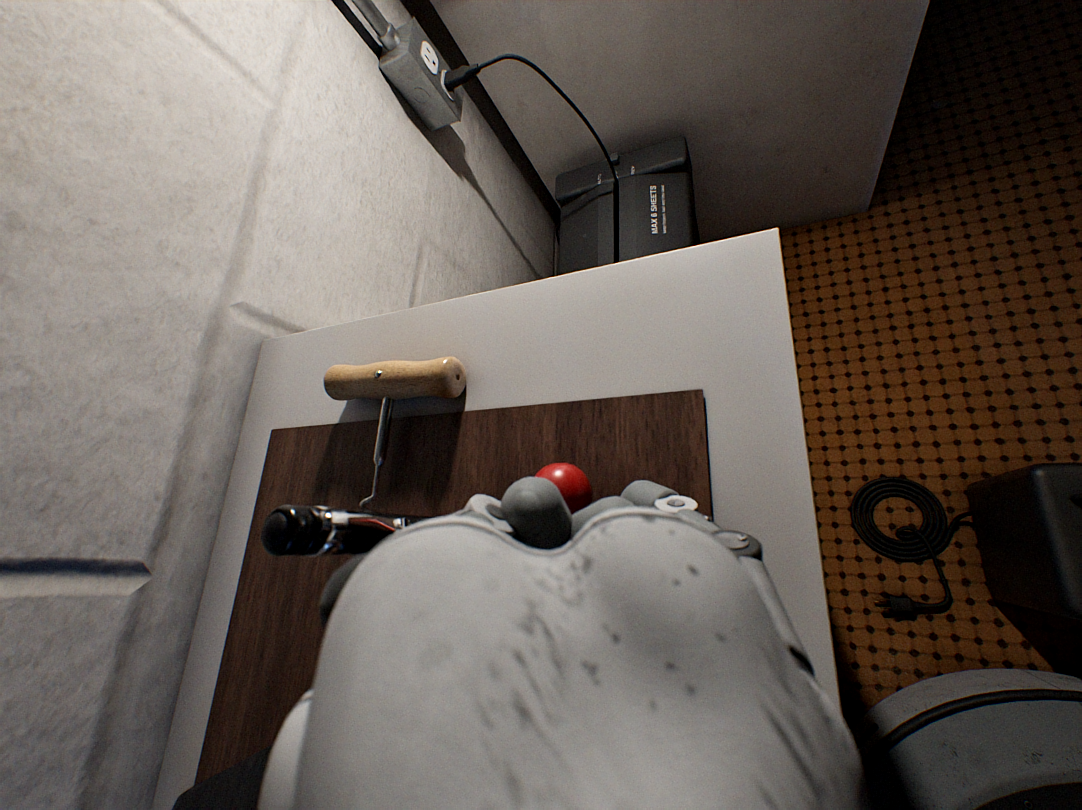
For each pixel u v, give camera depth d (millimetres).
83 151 292
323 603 89
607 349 243
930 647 721
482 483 251
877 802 544
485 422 261
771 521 189
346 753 53
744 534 147
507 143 850
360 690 57
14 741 244
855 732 667
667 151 707
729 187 895
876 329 878
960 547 739
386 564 72
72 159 286
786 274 979
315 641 268
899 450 809
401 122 579
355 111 509
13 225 260
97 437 285
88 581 275
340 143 485
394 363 277
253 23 406
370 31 542
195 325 342
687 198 696
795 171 851
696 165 846
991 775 487
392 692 55
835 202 924
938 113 940
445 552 71
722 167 848
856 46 635
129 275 308
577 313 258
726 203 938
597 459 226
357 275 490
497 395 265
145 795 291
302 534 131
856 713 736
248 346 376
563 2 595
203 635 313
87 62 298
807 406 891
